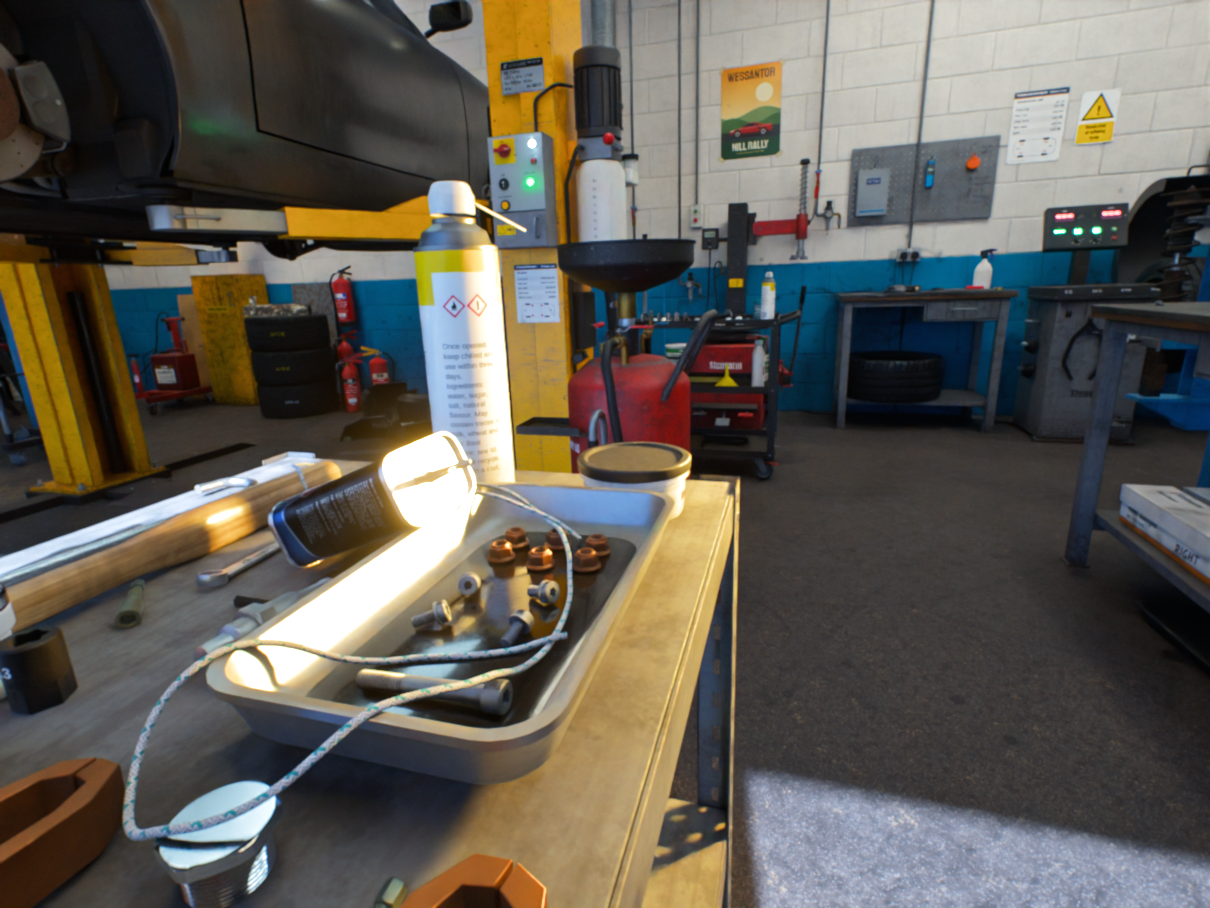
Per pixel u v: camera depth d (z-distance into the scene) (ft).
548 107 6.970
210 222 5.638
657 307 16.435
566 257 5.630
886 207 14.176
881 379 13.327
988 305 12.566
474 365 1.597
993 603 6.479
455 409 1.618
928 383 13.248
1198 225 6.999
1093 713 4.854
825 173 14.527
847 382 14.029
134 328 21.849
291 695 0.718
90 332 11.011
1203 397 7.271
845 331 13.451
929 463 11.279
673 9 14.569
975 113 13.444
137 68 5.053
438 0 16.043
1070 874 3.587
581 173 7.364
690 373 11.777
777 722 4.847
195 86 5.022
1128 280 13.234
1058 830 3.863
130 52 5.004
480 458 1.659
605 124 7.196
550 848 0.658
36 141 4.345
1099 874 3.584
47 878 0.615
